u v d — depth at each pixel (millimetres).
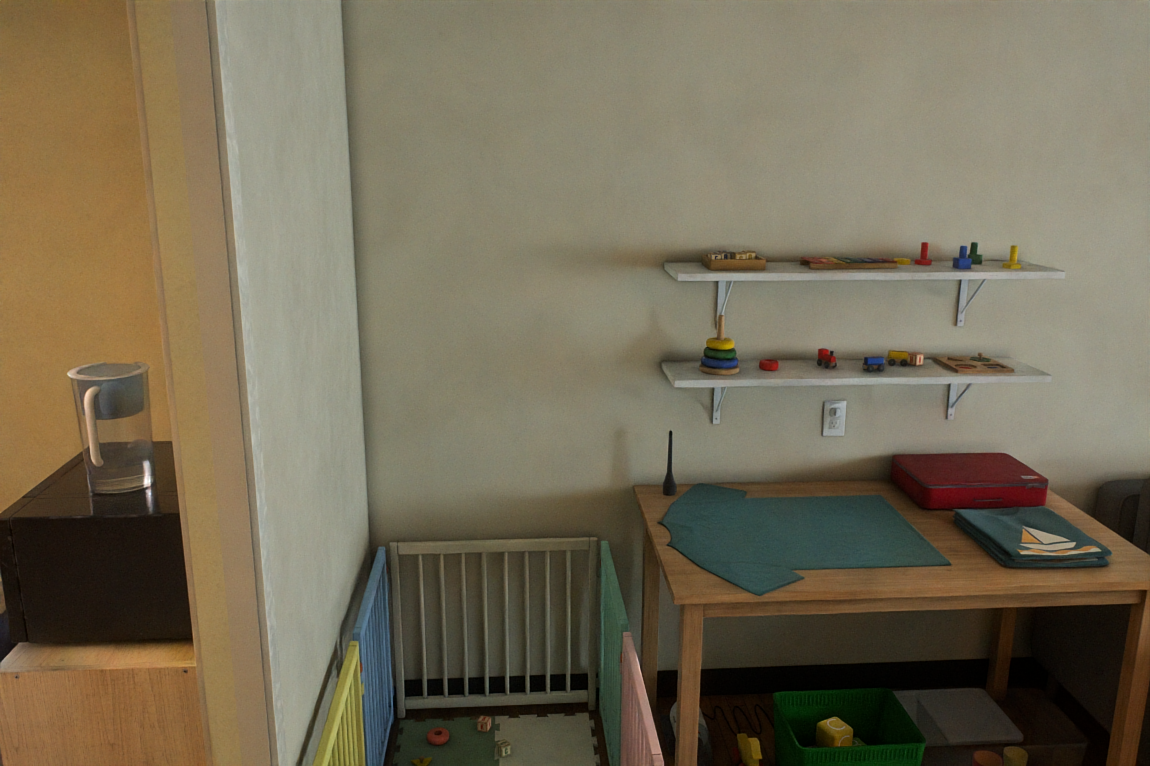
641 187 2834
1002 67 2827
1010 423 3109
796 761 2666
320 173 2314
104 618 1863
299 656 2009
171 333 1549
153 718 1835
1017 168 2904
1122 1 2806
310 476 2147
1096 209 2954
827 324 2981
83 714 1822
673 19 2724
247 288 1593
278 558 1839
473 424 2974
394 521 3033
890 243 2932
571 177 2811
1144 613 2465
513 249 2851
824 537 2645
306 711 2070
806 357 3002
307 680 2085
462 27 2687
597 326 2927
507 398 2962
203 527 1634
